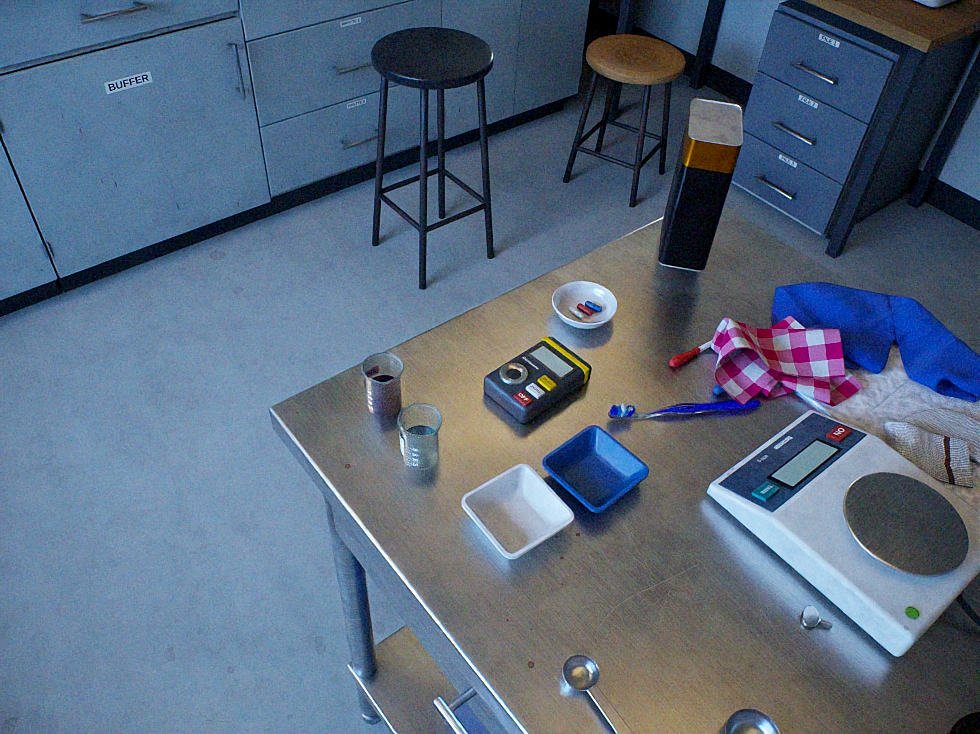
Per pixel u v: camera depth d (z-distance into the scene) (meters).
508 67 2.818
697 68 3.364
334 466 0.853
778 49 2.471
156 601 1.674
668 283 1.094
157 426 2.002
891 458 0.836
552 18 2.809
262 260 2.478
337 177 2.721
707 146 0.959
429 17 2.484
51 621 1.630
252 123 2.318
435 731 1.305
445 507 0.823
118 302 2.315
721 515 0.832
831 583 0.746
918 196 2.836
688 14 3.369
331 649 1.622
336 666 1.597
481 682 0.703
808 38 2.376
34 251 2.128
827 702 0.698
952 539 0.749
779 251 1.158
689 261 1.079
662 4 3.452
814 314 1.056
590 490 0.846
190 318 2.282
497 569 0.776
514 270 2.501
